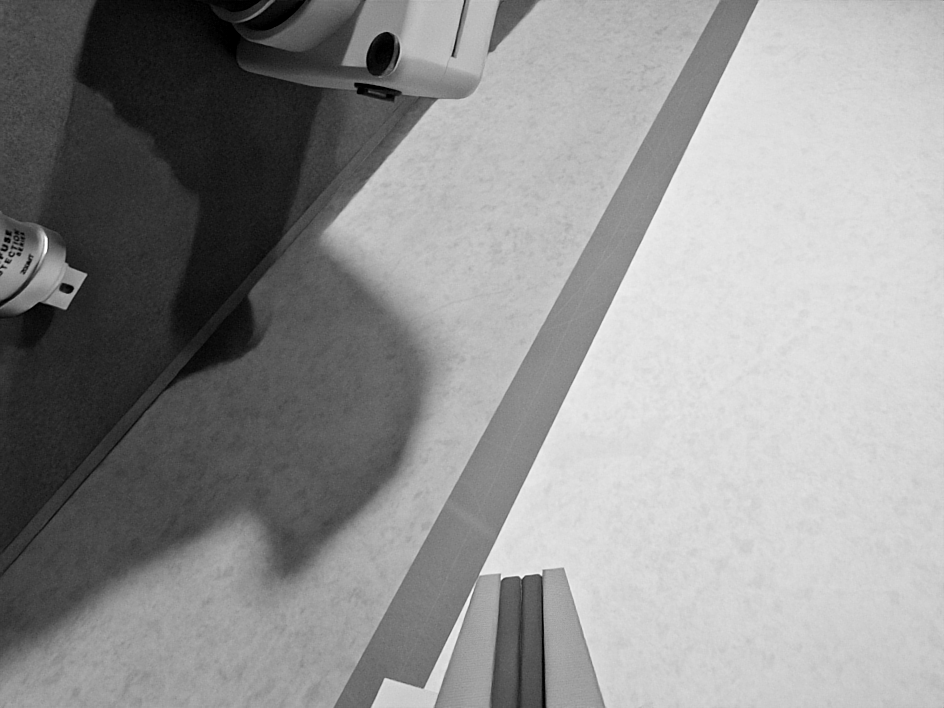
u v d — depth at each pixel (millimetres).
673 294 376
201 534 315
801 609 274
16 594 306
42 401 300
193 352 360
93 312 314
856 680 257
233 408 356
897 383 331
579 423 333
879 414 322
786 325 357
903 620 268
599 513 305
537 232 413
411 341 372
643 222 411
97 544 317
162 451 344
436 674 271
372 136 450
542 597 83
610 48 525
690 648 269
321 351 373
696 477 311
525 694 67
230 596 297
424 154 468
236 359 375
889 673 258
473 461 325
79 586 306
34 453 299
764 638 269
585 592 285
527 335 368
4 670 287
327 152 416
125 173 320
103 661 285
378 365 364
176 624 292
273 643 284
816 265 379
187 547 312
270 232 388
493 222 422
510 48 538
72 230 304
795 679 259
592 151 454
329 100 414
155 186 332
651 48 520
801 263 381
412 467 326
